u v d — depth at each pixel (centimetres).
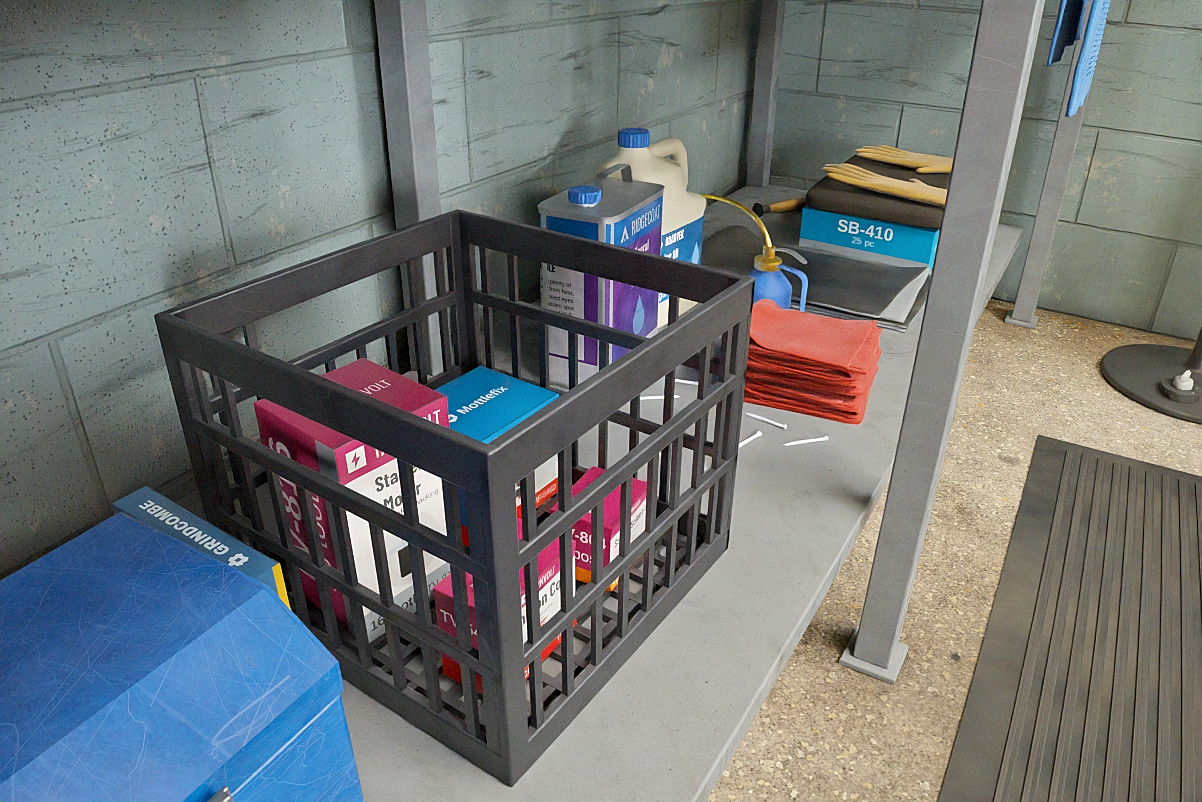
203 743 39.3
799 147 204.9
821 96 197.2
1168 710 89.9
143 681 39.4
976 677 94.9
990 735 87.6
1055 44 93.4
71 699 38.2
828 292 137.6
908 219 149.2
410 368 120.7
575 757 62.1
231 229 89.7
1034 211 183.3
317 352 75.5
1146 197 170.8
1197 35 155.0
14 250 71.2
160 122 79.7
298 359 74.1
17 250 71.5
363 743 62.8
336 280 74.8
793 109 201.9
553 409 50.6
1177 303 175.5
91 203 76.0
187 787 37.9
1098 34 101.7
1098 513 121.8
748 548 83.7
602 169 118.8
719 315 66.2
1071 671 95.1
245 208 90.5
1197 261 170.4
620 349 109.3
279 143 92.0
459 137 116.8
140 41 75.8
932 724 89.4
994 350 171.4
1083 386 158.1
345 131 99.5
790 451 99.4
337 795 47.9
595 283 103.1
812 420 105.7
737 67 188.5
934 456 81.7
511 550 50.8
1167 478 129.9
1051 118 174.2
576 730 64.3
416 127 99.7
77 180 74.4
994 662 96.8
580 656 69.8
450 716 61.5
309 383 53.5
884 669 95.3
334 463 62.0
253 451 61.4
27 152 70.0
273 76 89.0
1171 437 142.0
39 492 78.6
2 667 39.7
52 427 78.2
